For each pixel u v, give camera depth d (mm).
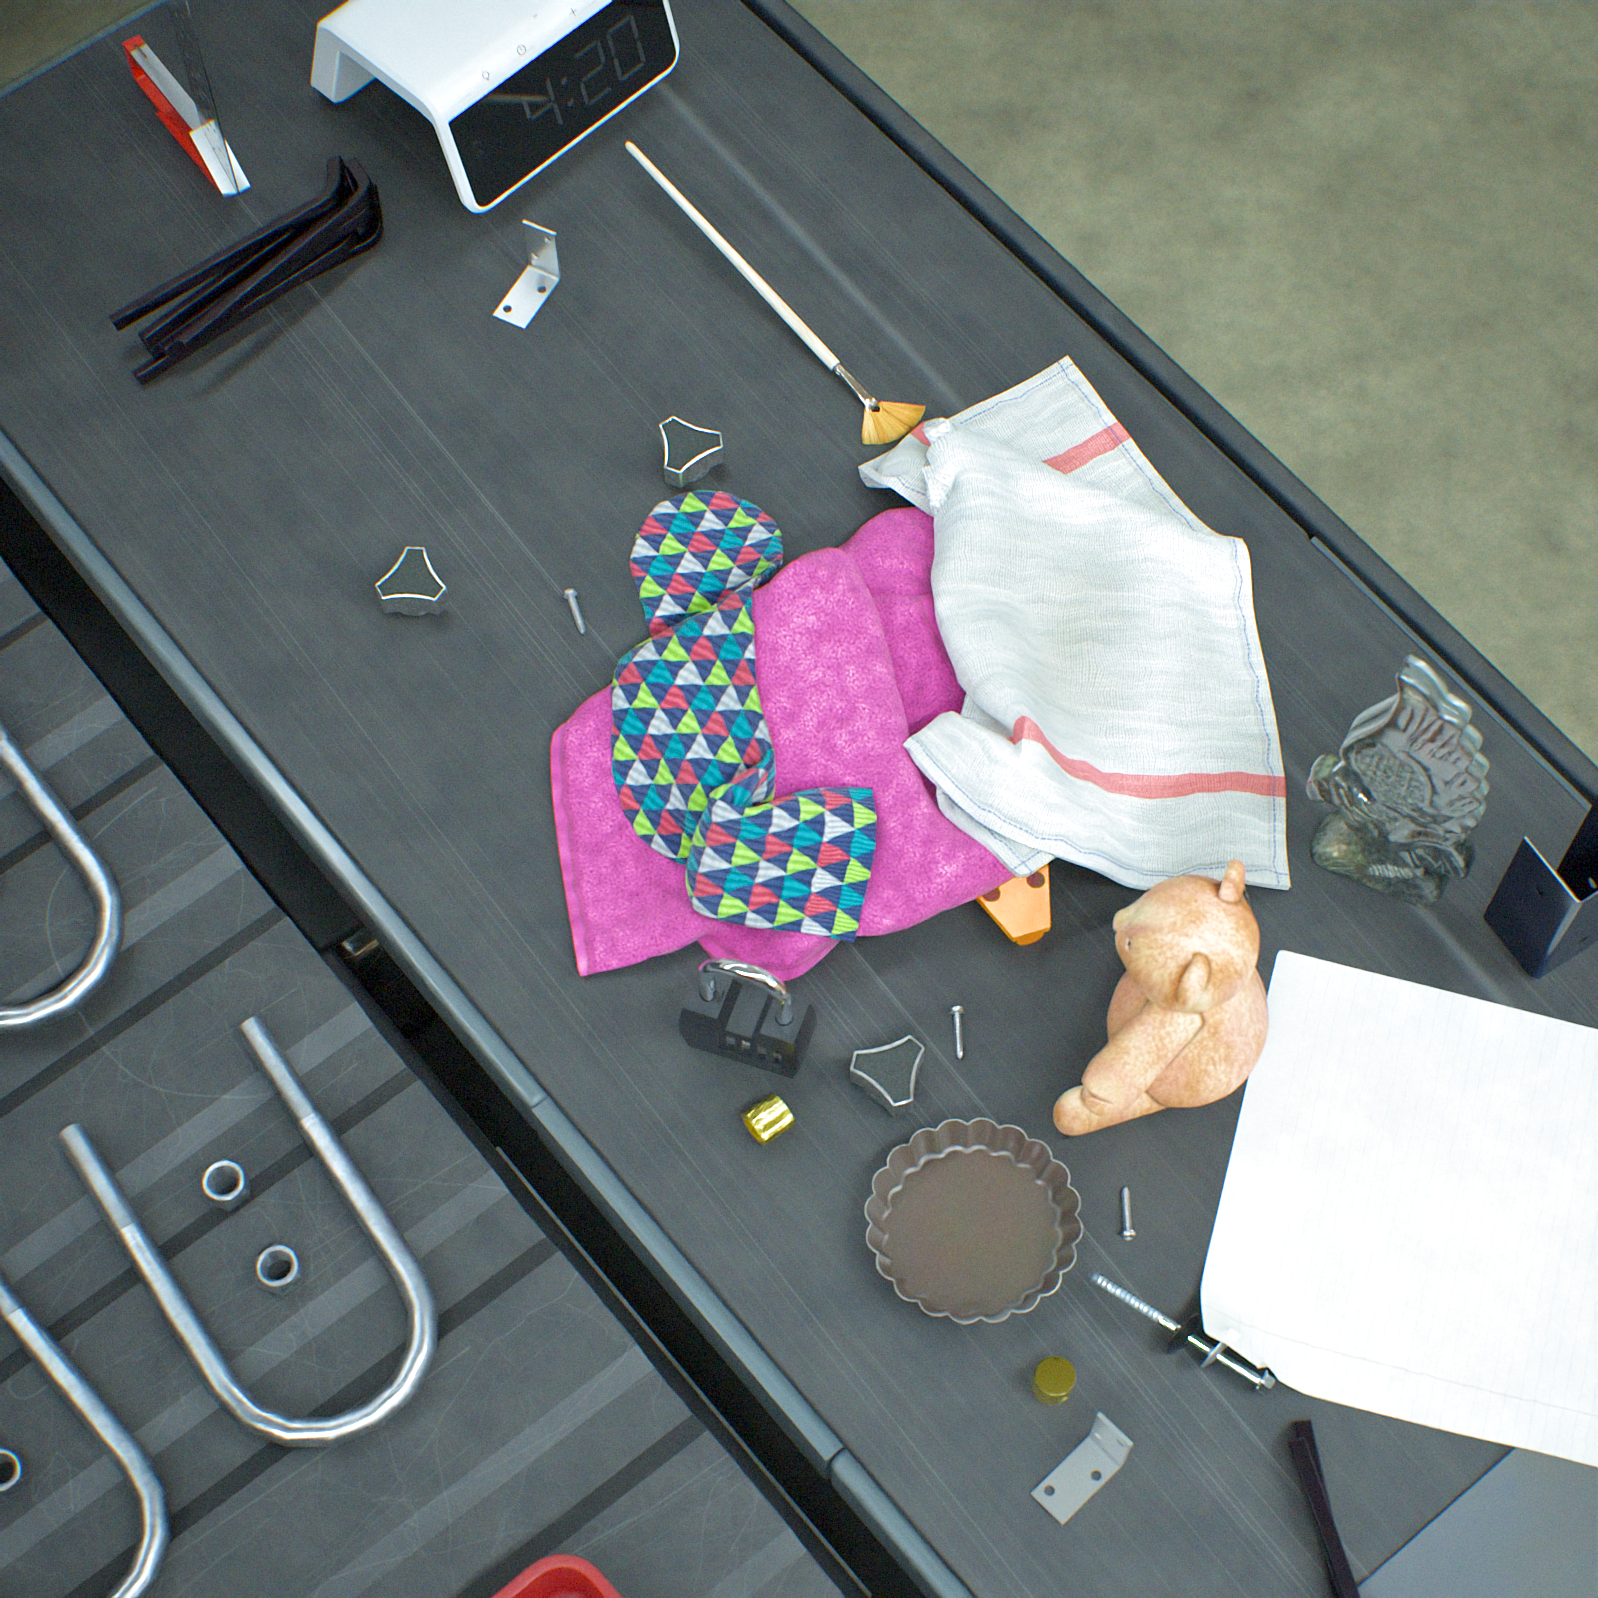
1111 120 2703
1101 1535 1233
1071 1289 1279
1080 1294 1279
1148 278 2623
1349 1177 1304
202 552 1431
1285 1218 1295
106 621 1590
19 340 1484
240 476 1450
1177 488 1460
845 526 1445
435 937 1344
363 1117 1306
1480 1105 1321
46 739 1385
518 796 1377
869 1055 1304
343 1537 1224
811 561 1354
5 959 1334
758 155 1546
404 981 1586
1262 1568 1228
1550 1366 1268
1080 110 2707
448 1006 1340
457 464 1456
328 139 1545
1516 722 1410
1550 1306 1280
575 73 1511
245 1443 1247
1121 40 2747
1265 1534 1234
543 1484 1243
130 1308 1264
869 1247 1285
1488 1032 1336
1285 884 1361
